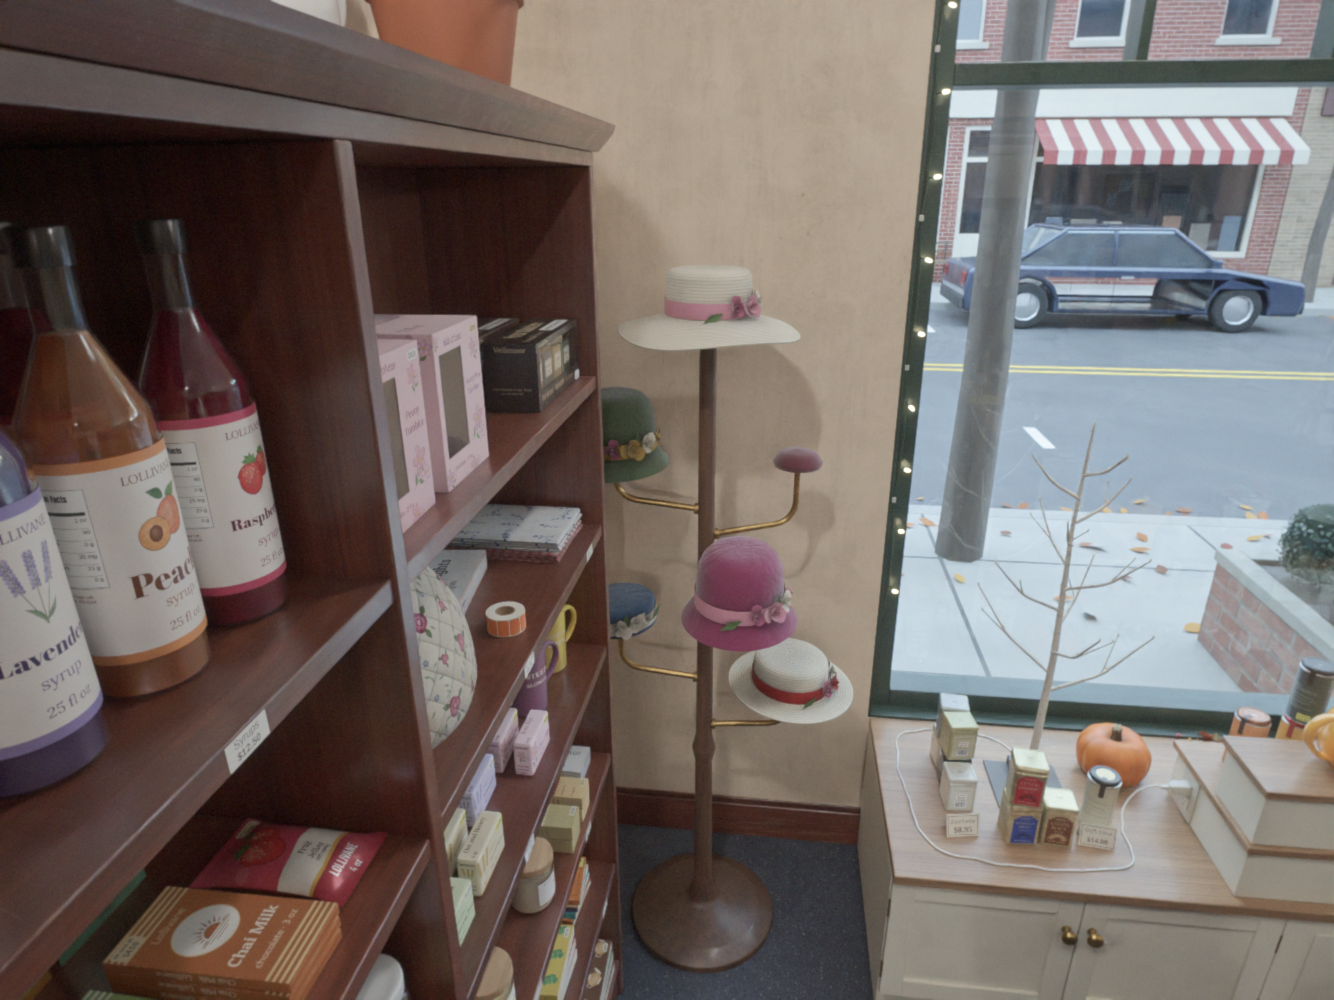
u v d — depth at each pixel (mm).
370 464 645
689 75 1739
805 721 1756
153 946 629
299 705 742
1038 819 1774
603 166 1828
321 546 678
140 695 523
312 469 653
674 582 2178
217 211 588
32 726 423
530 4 1730
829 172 1771
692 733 2345
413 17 959
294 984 606
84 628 495
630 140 1801
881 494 2016
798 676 1792
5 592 401
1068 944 1708
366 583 672
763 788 2382
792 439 1996
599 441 1452
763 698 1834
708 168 1800
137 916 694
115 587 487
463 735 928
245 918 654
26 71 328
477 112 770
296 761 767
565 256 1344
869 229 1802
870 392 1930
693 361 1959
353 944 669
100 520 473
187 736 483
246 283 604
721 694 2285
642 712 2342
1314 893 1635
